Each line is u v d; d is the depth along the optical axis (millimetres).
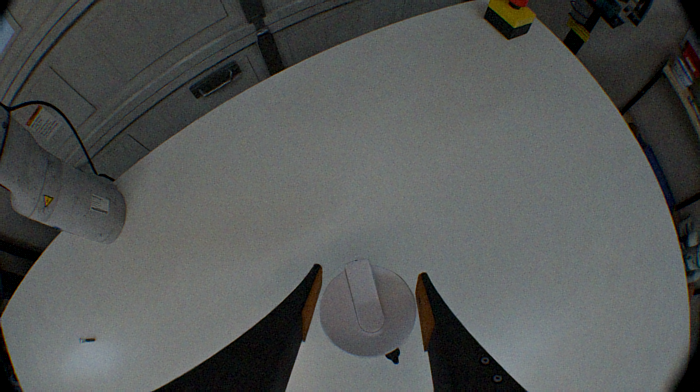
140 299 321
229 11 835
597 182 329
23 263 947
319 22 1097
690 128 474
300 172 363
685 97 363
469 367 74
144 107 919
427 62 407
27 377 238
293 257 331
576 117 365
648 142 804
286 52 1167
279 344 85
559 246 308
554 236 313
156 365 290
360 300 130
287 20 978
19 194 155
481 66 401
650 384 184
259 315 311
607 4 491
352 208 344
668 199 701
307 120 386
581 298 281
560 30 1038
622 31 665
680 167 612
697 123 331
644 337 232
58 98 602
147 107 929
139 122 993
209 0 744
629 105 833
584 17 564
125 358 292
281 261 330
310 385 282
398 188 348
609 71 878
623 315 258
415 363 283
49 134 664
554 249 308
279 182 361
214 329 307
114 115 842
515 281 301
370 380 280
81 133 804
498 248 316
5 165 128
